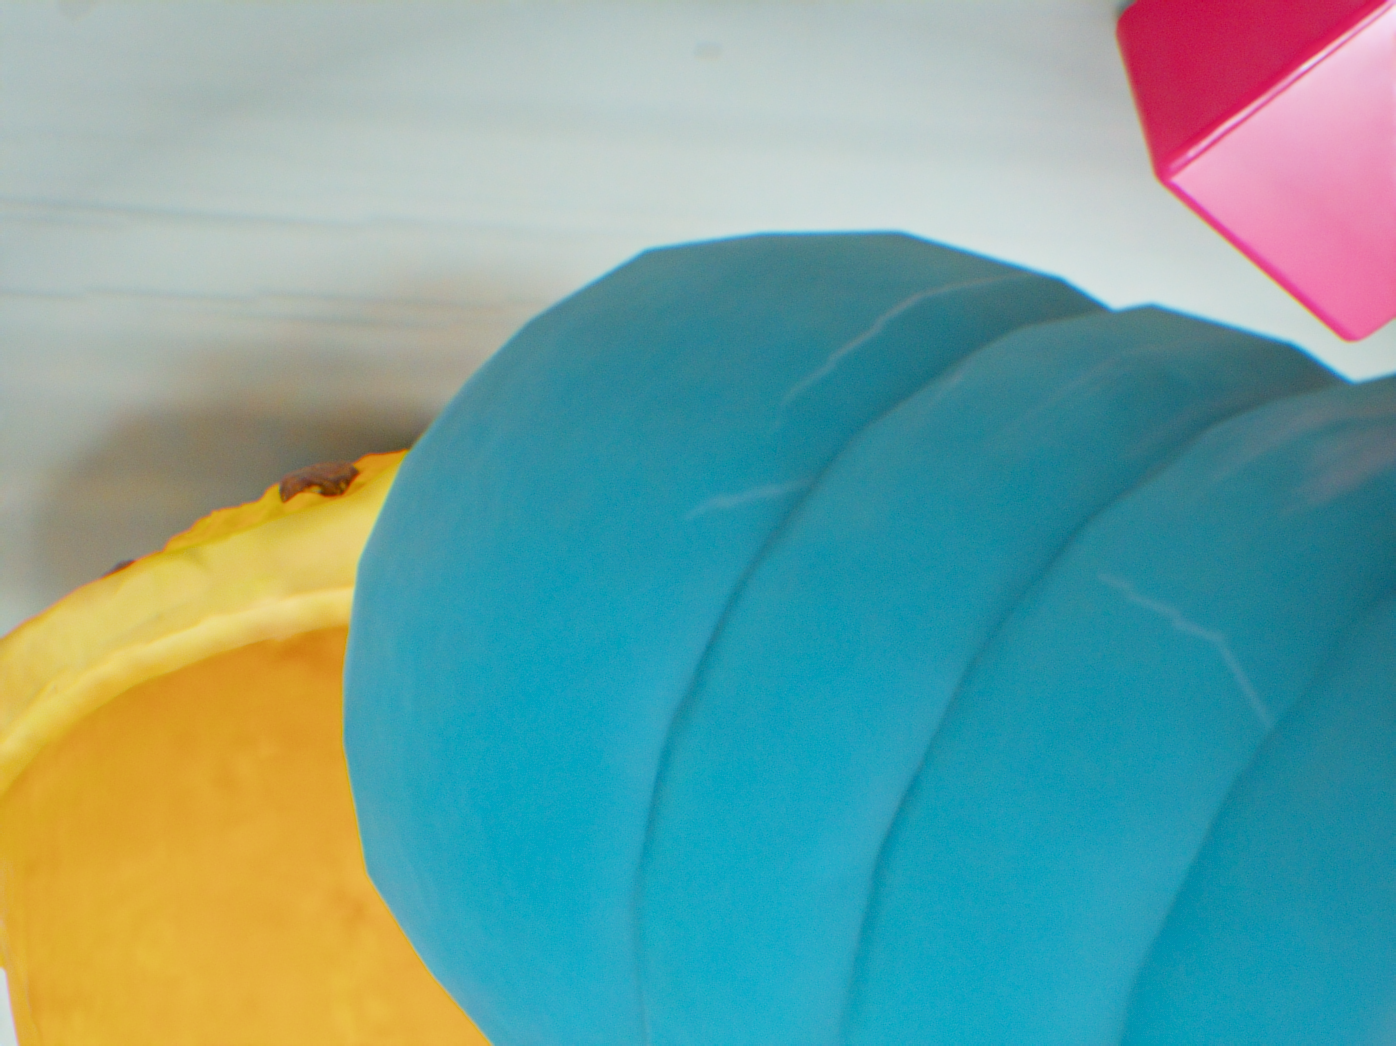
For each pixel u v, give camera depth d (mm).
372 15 170
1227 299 199
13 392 194
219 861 175
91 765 182
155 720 180
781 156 183
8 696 187
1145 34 173
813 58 176
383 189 182
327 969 171
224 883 174
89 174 178
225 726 178
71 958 181
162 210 181
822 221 188
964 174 186
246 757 176
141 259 185
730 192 185
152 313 189
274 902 173
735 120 180
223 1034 172
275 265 186
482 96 176
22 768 189
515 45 173
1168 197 190
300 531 178
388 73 174
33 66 171
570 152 181
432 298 191
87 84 172
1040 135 184
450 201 183
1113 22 177
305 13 169
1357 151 169
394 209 183
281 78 173
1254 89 164
